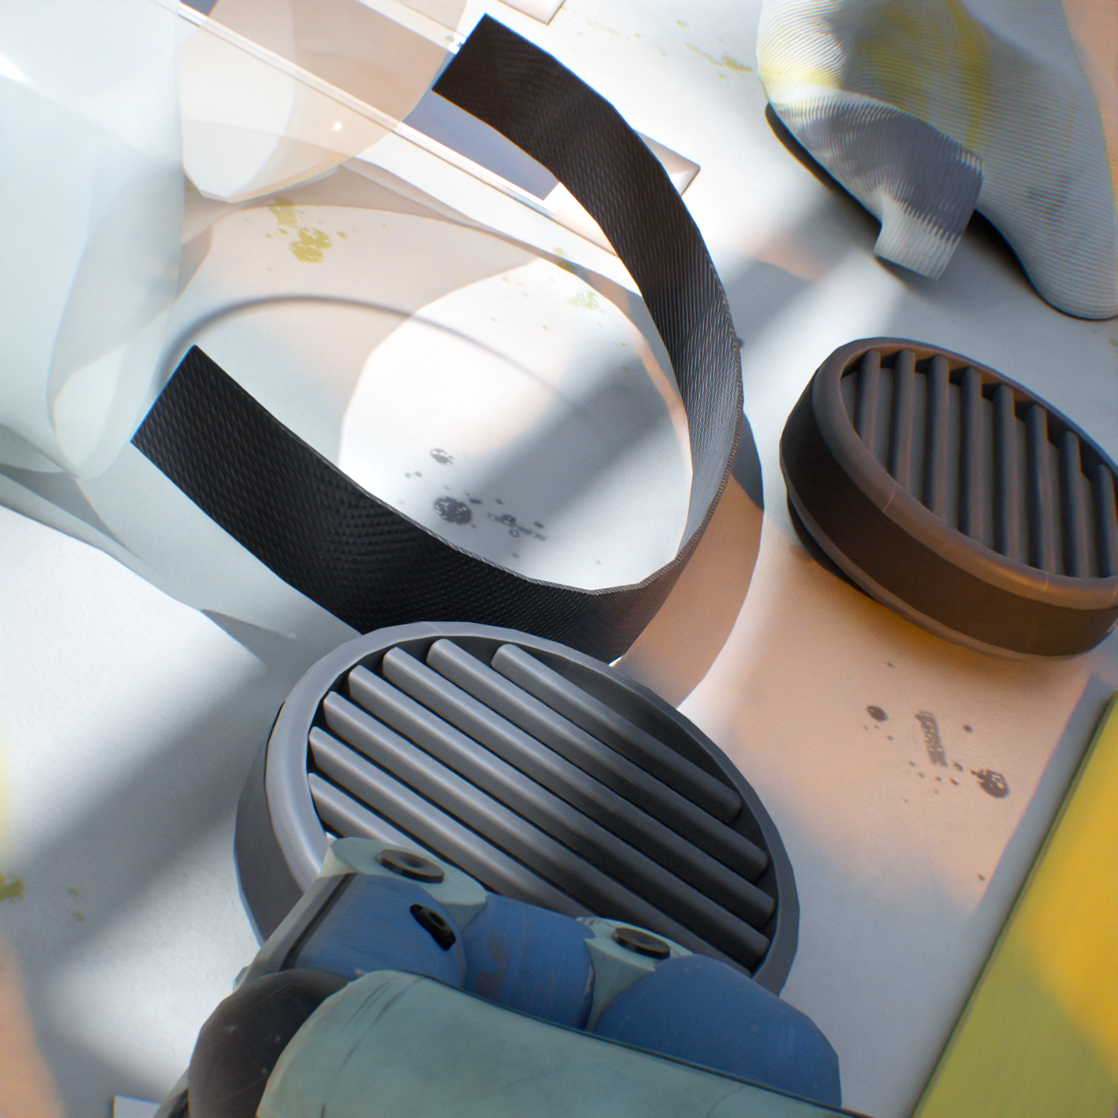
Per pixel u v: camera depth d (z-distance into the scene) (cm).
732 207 51.7
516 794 28.9
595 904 28.2
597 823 29.8
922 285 53.0
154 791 29.6
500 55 42.8
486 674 30.4
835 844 35.0
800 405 41.6
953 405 43.9
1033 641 39.7
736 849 29.8
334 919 13.1
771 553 40.8
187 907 28.3
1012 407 43.8
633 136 43.0
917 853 35.8
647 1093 10.7
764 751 36.1
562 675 31.5
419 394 39.9
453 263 44.0
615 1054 11.0
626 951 14.9
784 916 29.1
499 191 47.3
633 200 43.5
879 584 39.5
